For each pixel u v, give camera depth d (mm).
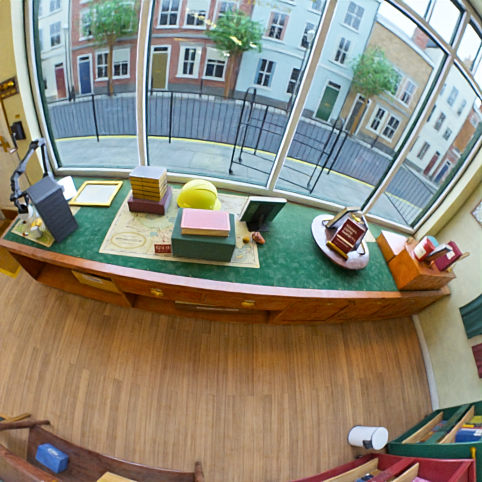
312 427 928
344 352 1351
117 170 1265
